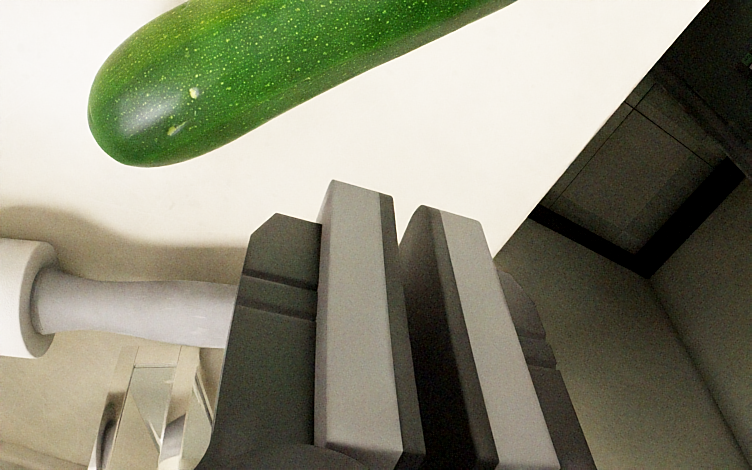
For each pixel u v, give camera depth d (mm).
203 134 180
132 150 176
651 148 1474
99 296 224
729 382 1310
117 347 279
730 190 1495
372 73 229
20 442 303
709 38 1016
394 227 60
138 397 287
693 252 1529
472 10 188
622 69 255
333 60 180
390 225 60
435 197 274
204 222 250
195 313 239
